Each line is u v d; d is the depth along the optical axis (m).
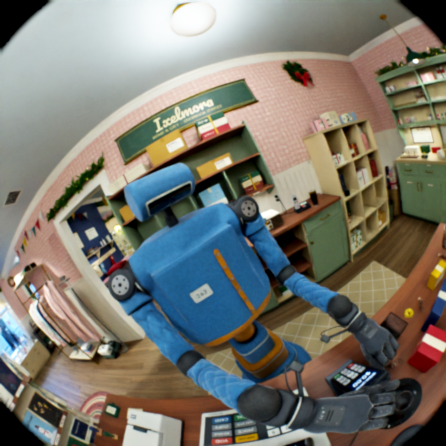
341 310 0.313
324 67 1.264
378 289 1.055
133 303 0.393
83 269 1.597
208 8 0.334
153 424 0.184
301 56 1.199
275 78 1.310
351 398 0.089
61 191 1.346
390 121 1.319
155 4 0.246
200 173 1.295
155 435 0.146
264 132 1.472
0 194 0.531
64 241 1.478
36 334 1.747
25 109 0.303
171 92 1.269
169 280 0.438
